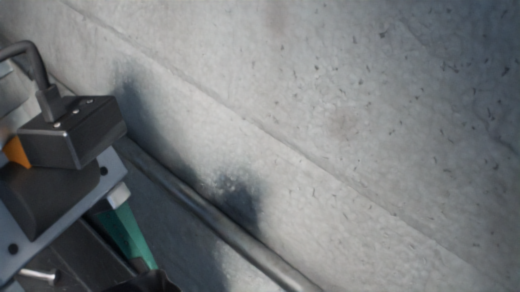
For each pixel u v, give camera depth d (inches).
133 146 25.57
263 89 19.95
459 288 16.61
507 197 14.85
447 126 15.53
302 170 19.71
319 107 18.46
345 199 18.74
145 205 27.43
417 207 16.90
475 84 14.64
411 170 16.71
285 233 21.16
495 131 14.61
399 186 17.15
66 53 28.88
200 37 21.45
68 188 16.16
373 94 16.91
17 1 31.40
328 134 18.50
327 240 19.79
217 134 22.29
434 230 16.70
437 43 15.06
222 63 21.03
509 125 14.30
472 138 15.11
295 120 19.32
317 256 20.34
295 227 20.71
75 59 28.39
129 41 24.77
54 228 16.47
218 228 22.31
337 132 18.23
